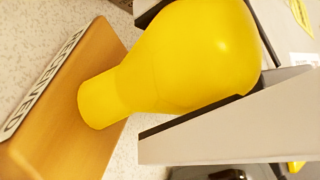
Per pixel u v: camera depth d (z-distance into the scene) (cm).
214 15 8.4
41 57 13.4
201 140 8.1
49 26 14.2
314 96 6.3
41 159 9.8
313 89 6.4
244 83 8.7
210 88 8.7
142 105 10.1
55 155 10.1
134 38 18.4
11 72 12.3
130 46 17.9
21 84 12.4
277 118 6.8
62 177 10.1
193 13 8.6
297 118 6.5
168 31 8.8
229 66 8.4
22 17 13.3
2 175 9.8
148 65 9.2
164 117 18.6
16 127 9.8
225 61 8.3
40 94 10.8
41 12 14.0
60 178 10.1
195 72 8.6
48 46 13.8
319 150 6.1
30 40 13.3
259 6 37.0
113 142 12.1
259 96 7.2
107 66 12.9
